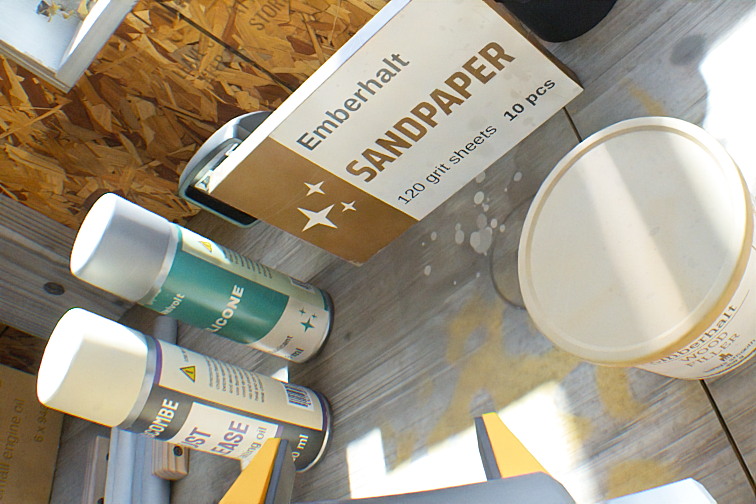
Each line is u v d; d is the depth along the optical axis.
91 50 0.608
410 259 0.479
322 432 0.421
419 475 0.361
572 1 0.468
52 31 0.652
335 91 0.407
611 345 0.249
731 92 0.376
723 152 0.263
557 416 0.330
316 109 0.411
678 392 0.296
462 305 0.421
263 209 0.450
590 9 0.477
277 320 0.459
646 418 0.298
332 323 0.493
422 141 0.448
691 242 0.252
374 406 0.418
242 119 0.480
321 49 0.693
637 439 0.295
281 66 0.693
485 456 0.119
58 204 0.722
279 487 0.111
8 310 0.727
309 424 0.416
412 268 0.472
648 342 0.238
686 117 0.388
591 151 0.314
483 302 0.411
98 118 0.669
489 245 0.436
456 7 0.393
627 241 0.273
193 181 0.485
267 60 0.684
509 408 0.352
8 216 0.676
